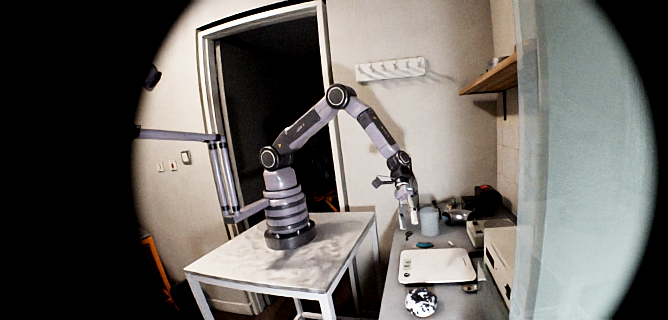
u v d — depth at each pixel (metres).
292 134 0.791
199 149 1.373
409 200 0.653
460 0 1.093
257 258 0.782
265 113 1.874
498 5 0.985
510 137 1.021
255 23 1.227
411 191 0.673
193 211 1.468
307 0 1.196
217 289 1.587
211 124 1.341
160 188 1.466
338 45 1.187
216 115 1.370
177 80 1.298
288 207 0.836
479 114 1.195
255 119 1.734
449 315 0.515
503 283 0.381
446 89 1.186
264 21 1.222
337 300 1.747
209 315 0.752
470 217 1.008
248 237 0.958
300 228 0.882
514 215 1.027
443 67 1.166
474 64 1.150
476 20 1.106
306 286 0.622
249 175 1.627
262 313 1.612
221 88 1.396
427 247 0.827
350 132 1.270
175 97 1.321
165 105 1.338
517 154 0.960
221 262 0.757
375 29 1.157
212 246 1.509
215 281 0.683
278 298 1.784
